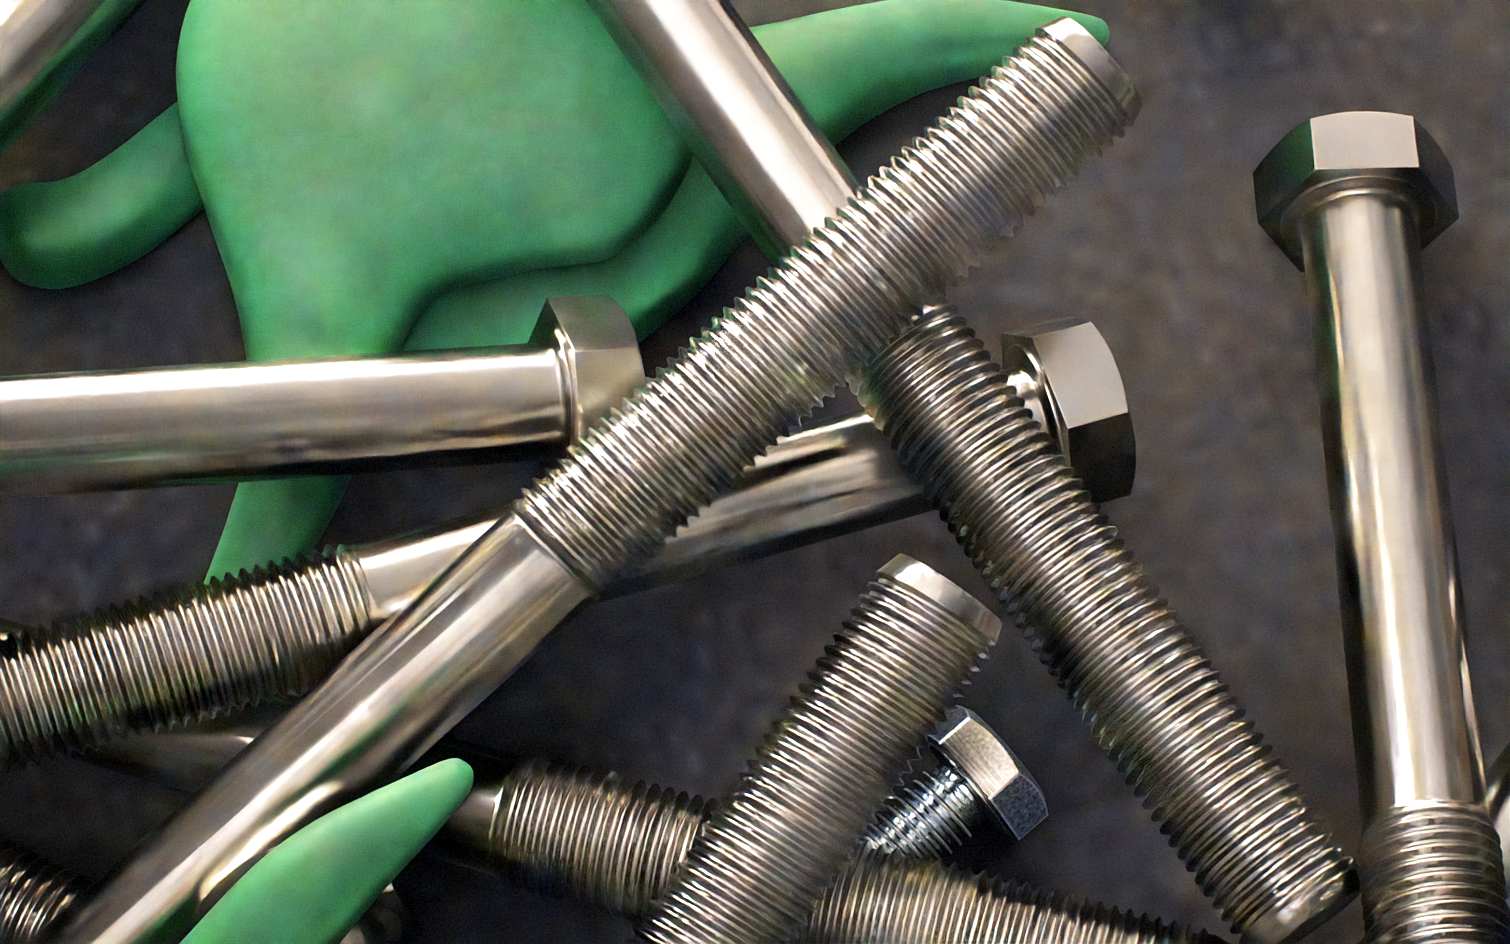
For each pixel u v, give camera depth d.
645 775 0.397
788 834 0.358
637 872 0.373
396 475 0.410
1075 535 0.372
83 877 0.386
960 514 0.376
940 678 0.360
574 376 0.384
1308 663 0.397
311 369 0.381
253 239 0.395
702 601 0.403
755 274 0.415
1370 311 0.389
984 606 0.362
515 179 0.395
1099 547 0.371
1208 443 0.406
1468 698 0.368
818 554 0.404
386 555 0.379
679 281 0.408
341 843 0.348
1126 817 0.392
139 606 0.376
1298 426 0.406
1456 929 0.352
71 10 0.401
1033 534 0.372
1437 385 0.407
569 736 0.399
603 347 0.385
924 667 0.360
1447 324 0.409
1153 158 0.417
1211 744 0.365
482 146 0.396
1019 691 0.398
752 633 0.401
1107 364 0.390
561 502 0.367
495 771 0.378
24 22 0.399
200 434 0.375
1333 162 0.395
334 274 0.393
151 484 0.377
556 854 0.374
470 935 0.392
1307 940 0.387
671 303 0.408
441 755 0.379
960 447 0.375
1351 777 0.393
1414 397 0.384
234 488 0.410
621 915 0.392
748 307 0.369
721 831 0.360
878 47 0.414
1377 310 0.389
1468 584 0.399
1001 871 0.391
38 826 0.398
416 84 0.397
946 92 0.421
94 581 0.407
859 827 0.360
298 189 0.395
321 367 0.381
